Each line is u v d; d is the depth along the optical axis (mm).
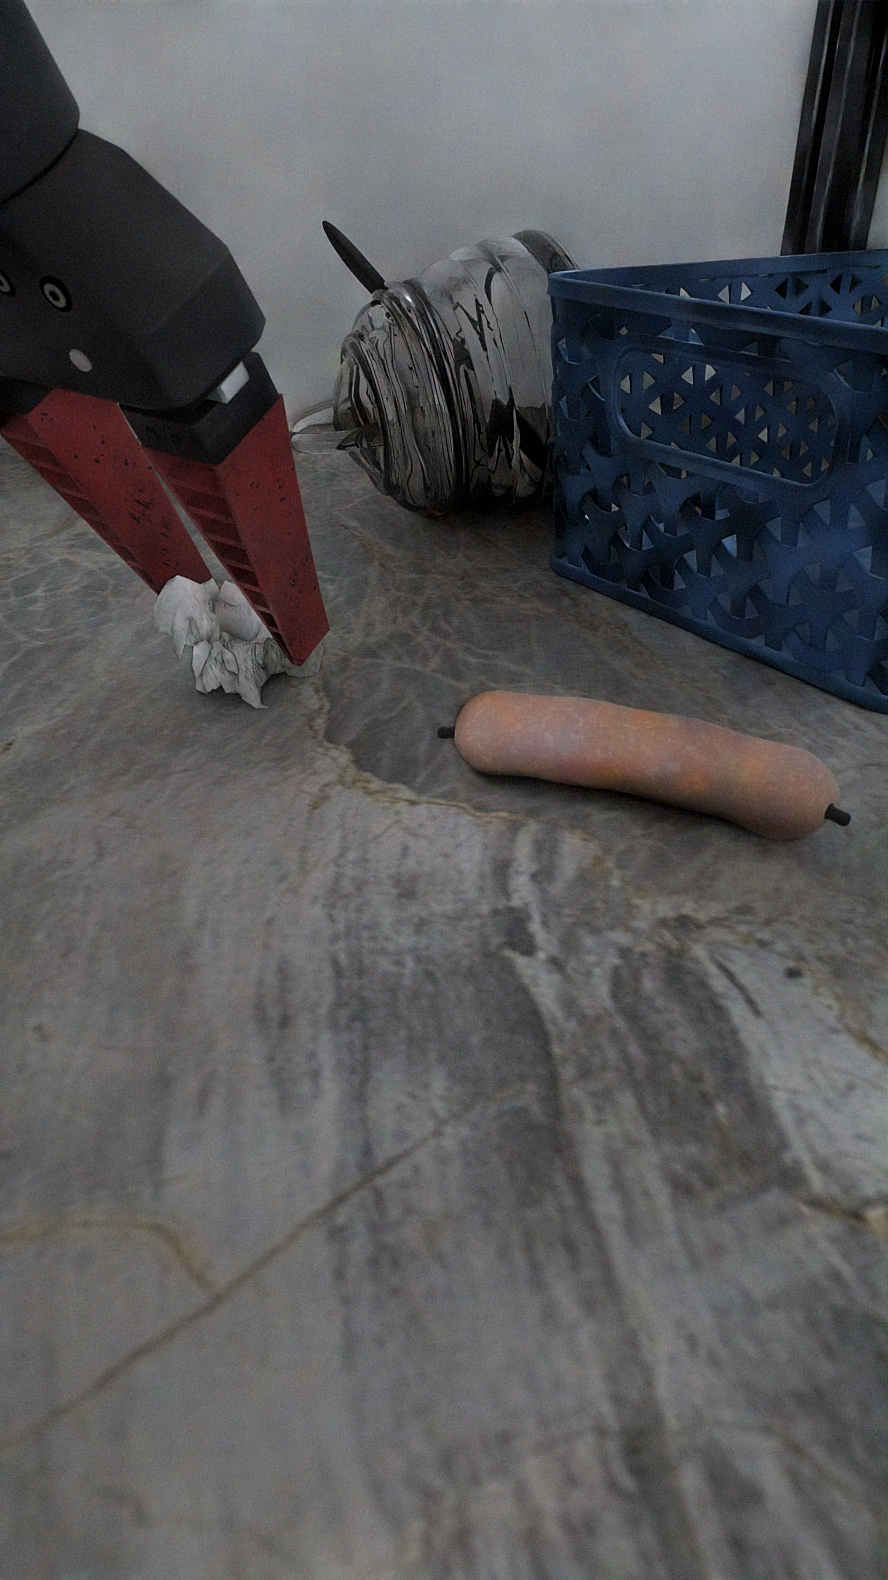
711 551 410
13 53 234
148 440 290
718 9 694
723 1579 150
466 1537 154
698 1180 207
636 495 433
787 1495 160
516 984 254
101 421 340
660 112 710
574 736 314
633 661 408
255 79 620
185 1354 177
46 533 525
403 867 293
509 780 333
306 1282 188
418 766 339
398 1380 173
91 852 297
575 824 312
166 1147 212
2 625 429
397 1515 157
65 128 249
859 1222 200
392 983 253
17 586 465
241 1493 159
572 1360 177
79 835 304
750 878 291
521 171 695
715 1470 162
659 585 440
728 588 411
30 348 274
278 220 657
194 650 366
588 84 686
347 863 294
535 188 703
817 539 371
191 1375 174
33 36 241
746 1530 156
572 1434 167
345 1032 240
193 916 274
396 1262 191
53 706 371
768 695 385
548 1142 214
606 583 461
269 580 329
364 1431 167
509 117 678
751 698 382
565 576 481
